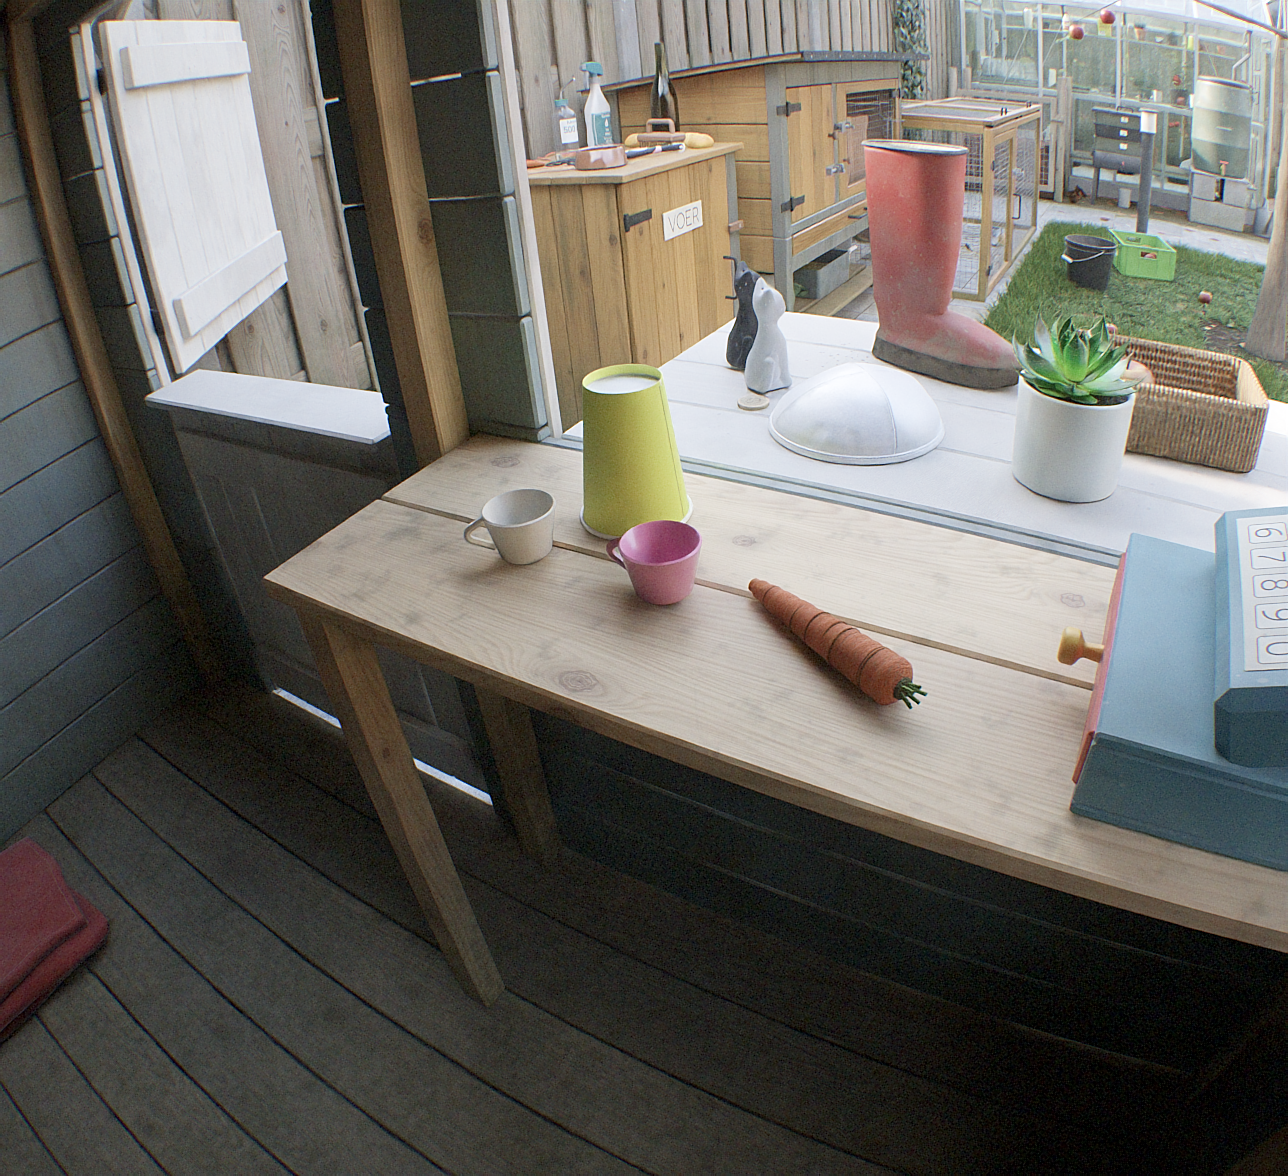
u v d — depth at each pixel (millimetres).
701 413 836
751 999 991
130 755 1435
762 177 2346
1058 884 377
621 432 610
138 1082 887
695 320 2280
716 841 1006
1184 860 359
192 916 1131
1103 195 5880
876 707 479
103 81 937
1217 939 672
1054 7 6920
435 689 1211
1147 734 358
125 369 1224
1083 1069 833
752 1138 834
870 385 732
